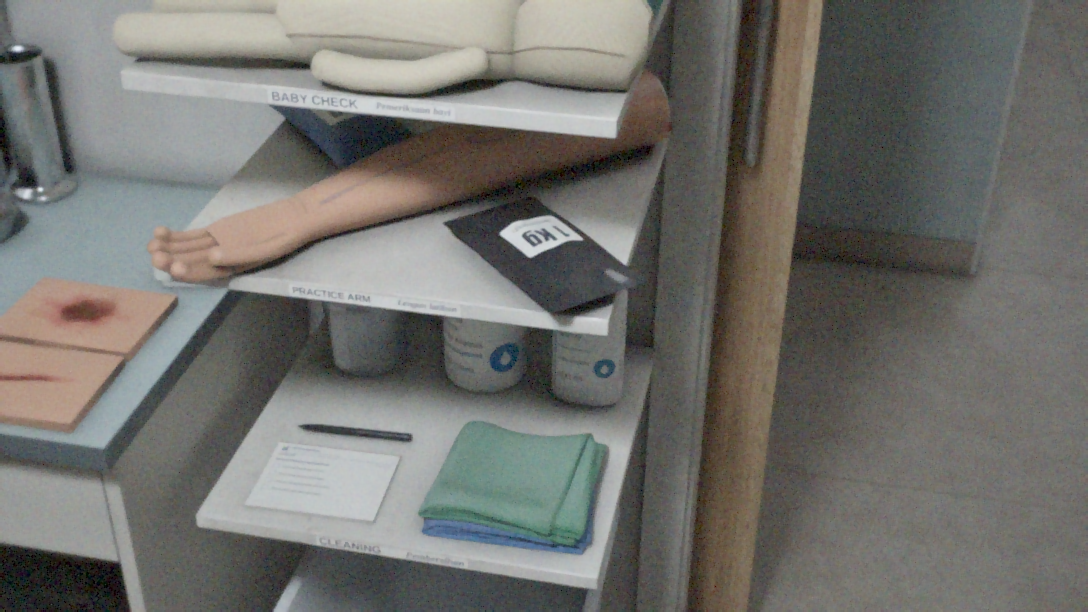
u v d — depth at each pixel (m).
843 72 3.079
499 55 1.148
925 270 3.292
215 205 1.405
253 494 1.497
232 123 1.734
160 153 1.782
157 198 1.757
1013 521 2.521
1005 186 3.684
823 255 3.329
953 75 3.028
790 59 1.677
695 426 1.832
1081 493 2.591
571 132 1.131
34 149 1.714
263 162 1.491
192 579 1.592
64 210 1.728
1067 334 3.062
